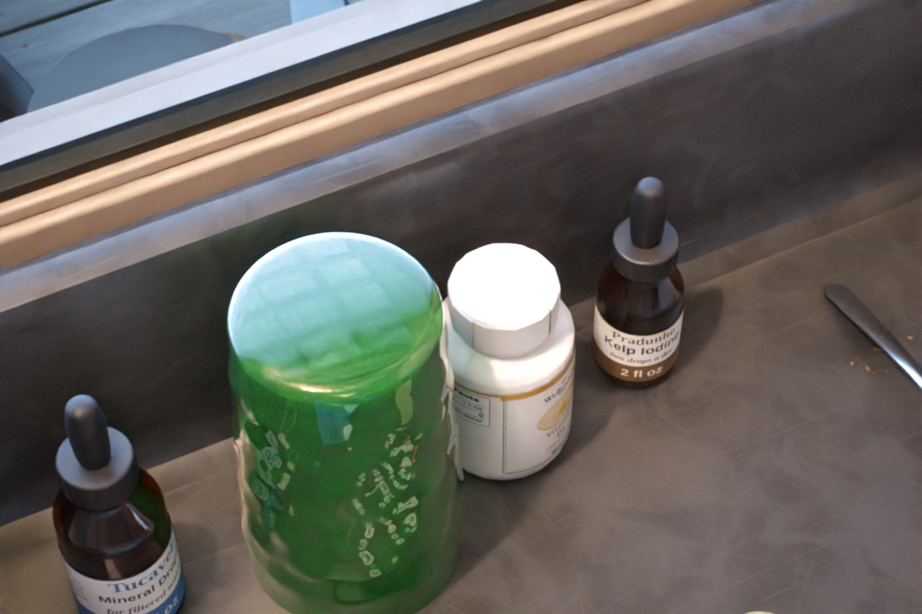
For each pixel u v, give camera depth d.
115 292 0.722
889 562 0.776
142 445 0.795
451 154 0.752
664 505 0.792
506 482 0.798
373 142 0.751
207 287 0.743
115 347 0.745
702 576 0.773
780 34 0.787
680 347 0.837
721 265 0.861
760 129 0.823
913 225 0.875
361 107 0.790
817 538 0.782
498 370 0.745
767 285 0.856
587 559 0.777
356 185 0.742
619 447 0.808
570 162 0.784
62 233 0.764
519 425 0.764
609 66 0.773
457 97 0.806
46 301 0.713
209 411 0.799
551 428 0.777
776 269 0.861
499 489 0.796
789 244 0.869
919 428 0.812
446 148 0.751
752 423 0.814
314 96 0.783
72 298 0.716
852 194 0.880
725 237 0.864
